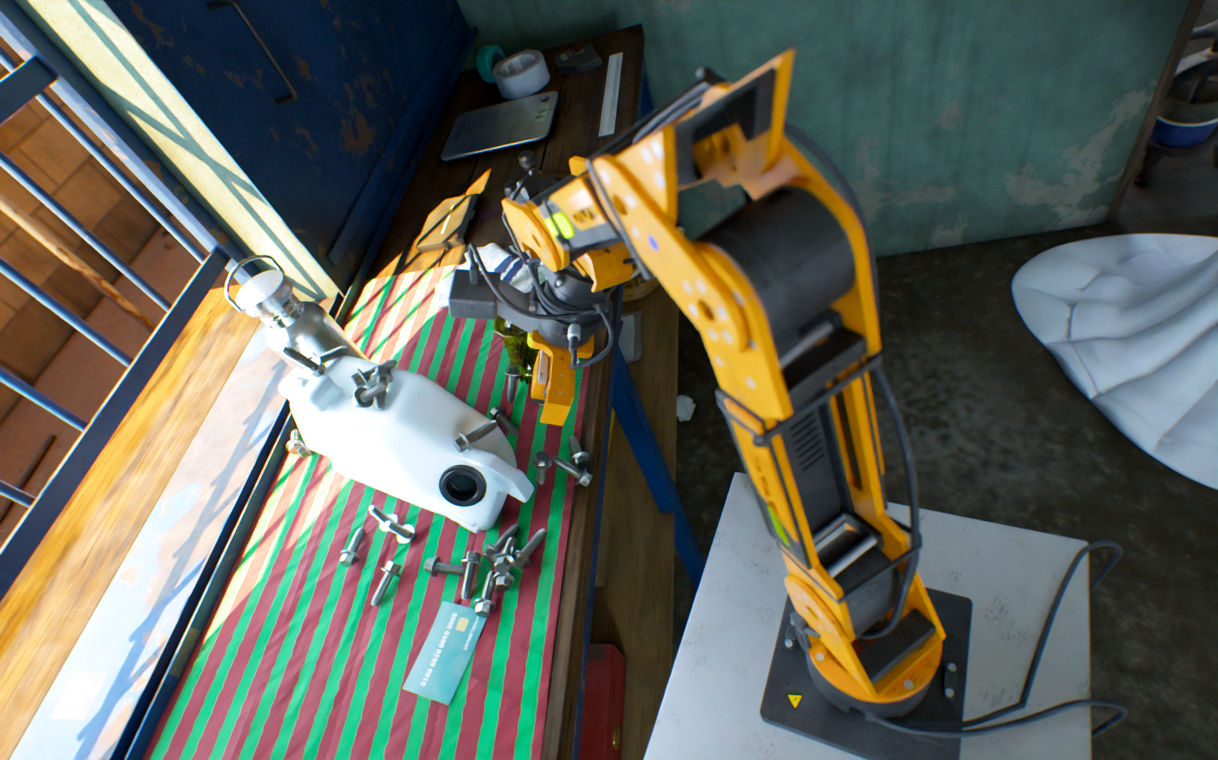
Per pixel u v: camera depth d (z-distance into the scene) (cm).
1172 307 151.2
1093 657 125.7
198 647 68.7
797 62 160.5
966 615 51.2
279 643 66.2
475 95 137.6
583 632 61.2
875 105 167.6
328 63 102.9
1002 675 49.3
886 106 167.6
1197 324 144.3
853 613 40.6
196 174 87.3
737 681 54.2
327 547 72.1
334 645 64.3
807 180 26.3
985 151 175.4
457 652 60.1
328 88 102.2
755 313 24.8
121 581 77.9
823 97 167.0
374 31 116.7
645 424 102.8
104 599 76.8
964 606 51.6
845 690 44.4
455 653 60.1
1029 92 162.0
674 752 52.2
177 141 83.4
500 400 79.1
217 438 89.8
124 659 70.5
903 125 171.4
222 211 92.1
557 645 58.1
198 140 83.0
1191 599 127.1
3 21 70.0
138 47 73.8
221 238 94.1
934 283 193.7
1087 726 46.0
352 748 57.4
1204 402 144.7
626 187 26.7
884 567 38.4
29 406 294.1
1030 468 151.7
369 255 106.4
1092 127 167.8
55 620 76.9
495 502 65.0
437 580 65.6
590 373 77.8
